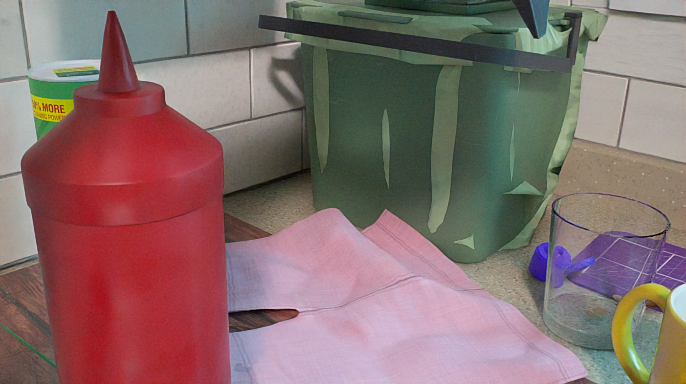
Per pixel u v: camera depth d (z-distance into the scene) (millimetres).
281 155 764
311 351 452
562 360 441
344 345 459
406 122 573
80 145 245
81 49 556
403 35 499
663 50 658
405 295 499
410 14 547
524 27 496
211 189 265
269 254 583
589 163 719
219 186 273
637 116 692
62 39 542
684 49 645
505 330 483
